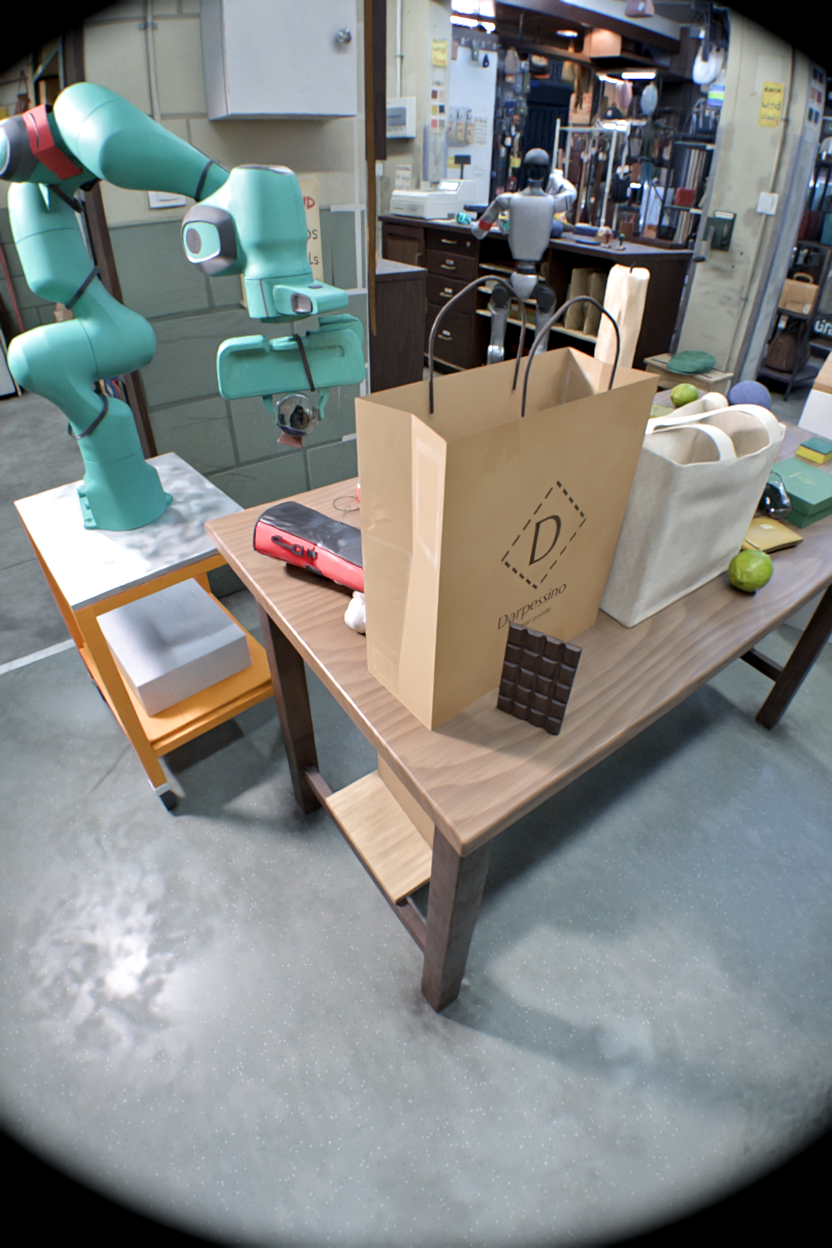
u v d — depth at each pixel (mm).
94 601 973
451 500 431
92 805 1338
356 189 1507
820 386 1528
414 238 3589
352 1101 904
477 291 3358
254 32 1047
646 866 1252
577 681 649
